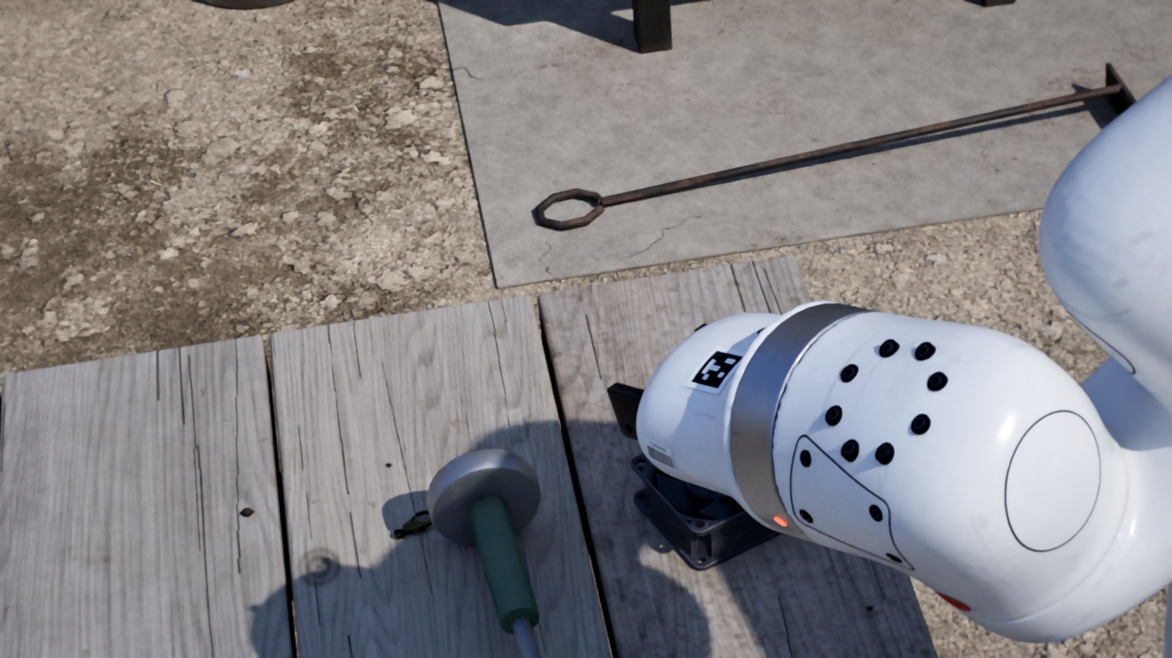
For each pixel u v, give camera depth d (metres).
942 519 0.718
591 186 2.712
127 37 3.024
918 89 2.809
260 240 2.690
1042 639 0.779
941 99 2.791
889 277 2.565
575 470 1.187
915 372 0.734
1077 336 2.473
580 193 2.687
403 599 1.121
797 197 2.671
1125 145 0.713
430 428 1.207
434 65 2.924
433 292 2.600
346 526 1.159
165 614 1.124
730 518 1.109
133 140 2.854
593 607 1.109
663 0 2.857
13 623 1.126
